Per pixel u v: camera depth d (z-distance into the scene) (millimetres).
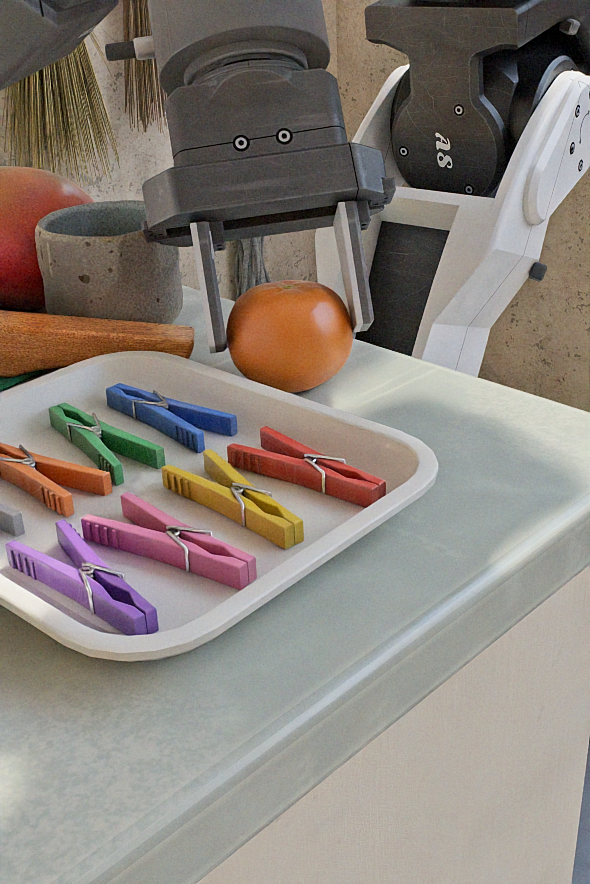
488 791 451
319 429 455
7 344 531
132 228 602
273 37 494
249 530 399
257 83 495
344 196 500
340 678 327
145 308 558
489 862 476
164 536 379
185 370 507
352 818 371
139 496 426
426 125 827
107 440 462
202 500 416
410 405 504
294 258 2083
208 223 501
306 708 316
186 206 487
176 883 289
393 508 381
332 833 364
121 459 456
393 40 805
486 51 767
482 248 766
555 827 525
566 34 896
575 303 1816
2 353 533
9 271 595
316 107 498
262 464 435
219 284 1957
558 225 1785
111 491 429
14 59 235
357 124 2023
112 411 501
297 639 345
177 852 285
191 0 488
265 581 341
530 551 391
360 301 503
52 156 1569
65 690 326
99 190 1701
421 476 400
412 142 843
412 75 811
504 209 767
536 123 785
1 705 321
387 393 517
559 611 448
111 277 544
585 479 433
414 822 408
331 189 491
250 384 484
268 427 456
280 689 323
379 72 1942
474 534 399
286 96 498
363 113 2003
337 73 2014
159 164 1773
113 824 277
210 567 368
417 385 525
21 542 398
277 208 502
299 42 504
